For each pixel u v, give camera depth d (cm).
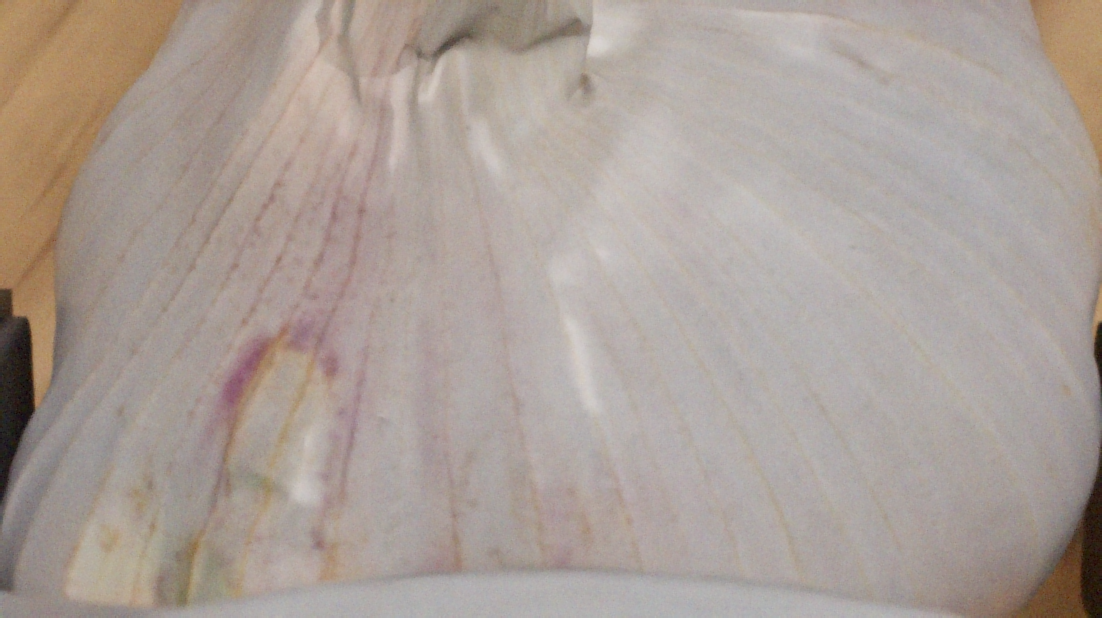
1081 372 13.2
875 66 13.0
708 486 12.1
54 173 18.2
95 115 18.4
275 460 12.4
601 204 12.3
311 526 12.3
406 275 12.4
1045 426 12.9
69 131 18.4
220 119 13.0
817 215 12.5
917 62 13.0
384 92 12.5
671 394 12.1
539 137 12.5
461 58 12.5
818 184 12.5
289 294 12.6
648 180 12.4
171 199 13.2
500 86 12.6
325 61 12.6
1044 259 13.2
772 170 12.5
